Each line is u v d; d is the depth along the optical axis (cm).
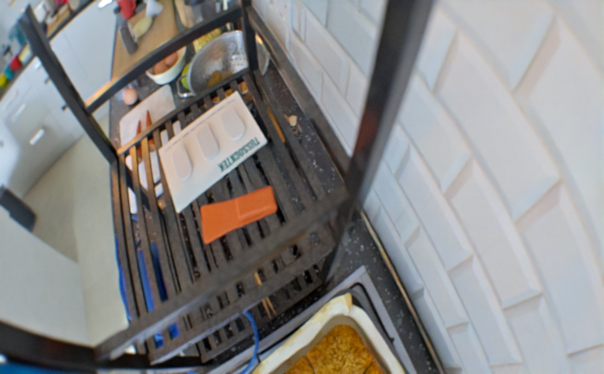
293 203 51.9
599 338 9.3
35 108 122.9
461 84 21.2
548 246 15.5
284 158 34.2
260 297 27.1
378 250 51.6
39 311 77.9
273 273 28.4
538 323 17.6
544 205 15.4
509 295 21.8
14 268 66.4
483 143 20.9
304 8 45.7
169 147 34.7
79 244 140.2
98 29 133.8
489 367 27.8
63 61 124.7
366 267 50.3
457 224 28.7
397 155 36.6
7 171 121.4
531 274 18.3
